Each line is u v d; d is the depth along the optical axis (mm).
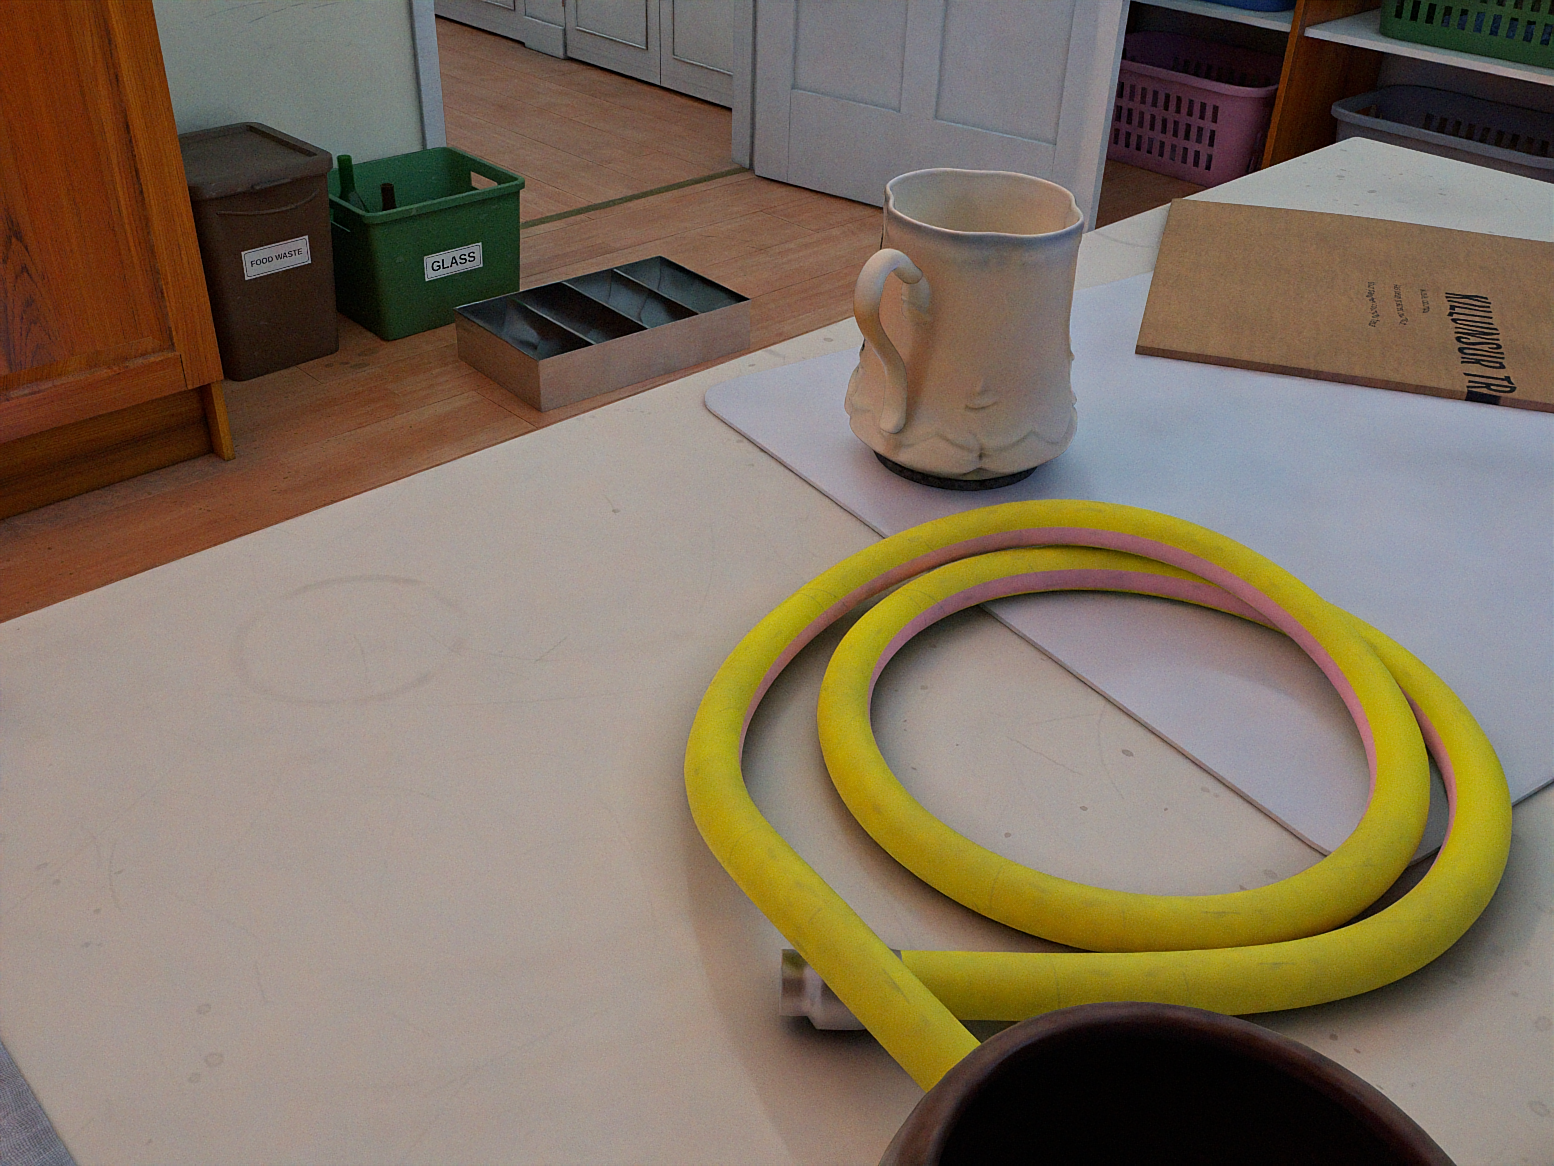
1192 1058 221
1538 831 378
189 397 2371
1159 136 3821
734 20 3680
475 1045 312
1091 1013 214
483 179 3694
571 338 2658
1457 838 354
